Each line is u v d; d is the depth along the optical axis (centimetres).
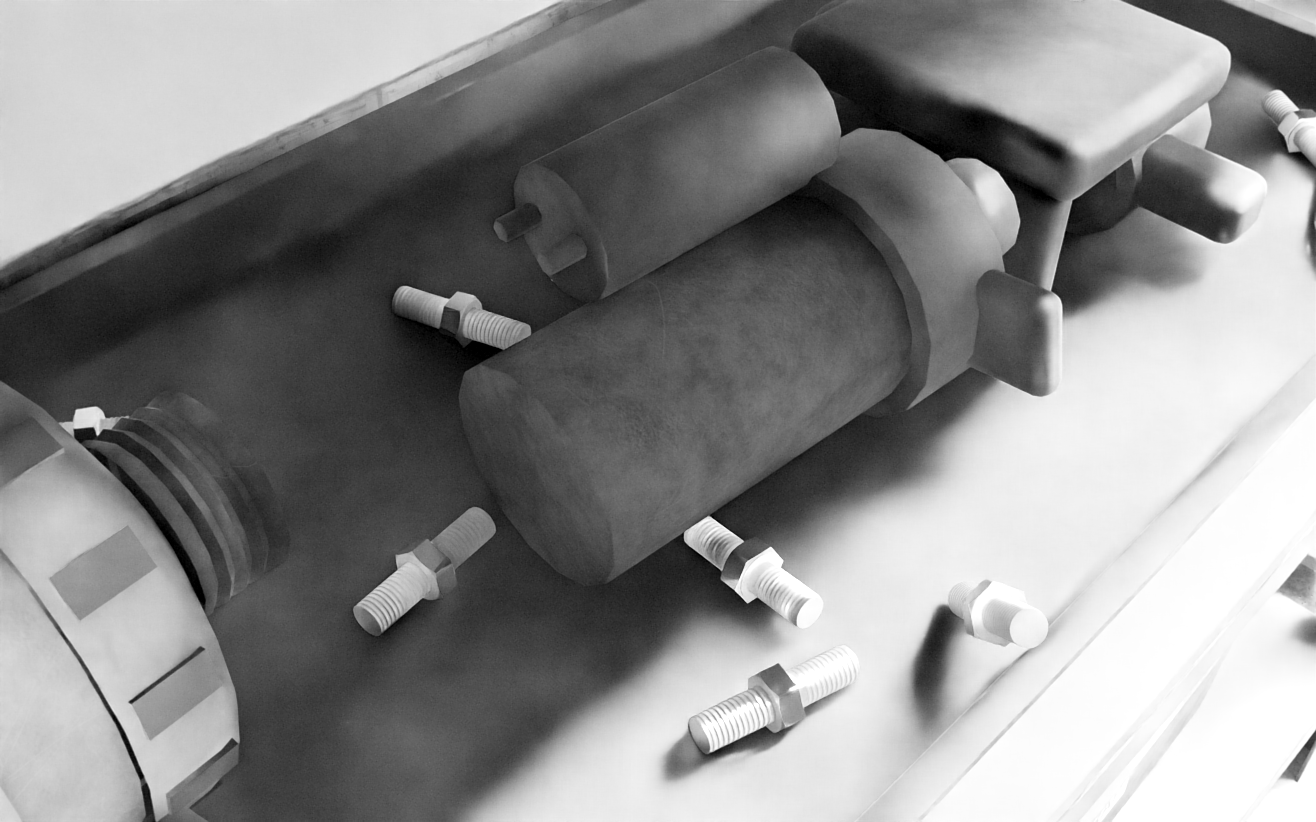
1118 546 52.7
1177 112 60.9
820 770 45.7
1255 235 66.5
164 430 42.0
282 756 45.5
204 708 37.8
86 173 10.0
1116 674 49.1
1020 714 43.8
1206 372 59.6
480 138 69.3
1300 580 119.9
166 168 10.4
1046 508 54.0
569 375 46.4
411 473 54.4
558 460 46.6
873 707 47.5
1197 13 77.3
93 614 35.3
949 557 52.1
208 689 37.5
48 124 9.6
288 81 10.9
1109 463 55.7
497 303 61.5
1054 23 63.4
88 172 10.0
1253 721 94.9
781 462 51.4
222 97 10.5
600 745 46.2
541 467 47.9
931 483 54.7
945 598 50.8
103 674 35.4
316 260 63.3
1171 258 65.1
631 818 44.3
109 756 36.4
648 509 46.8
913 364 52.8
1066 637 45.7
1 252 9.8
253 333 59.8
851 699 47.7
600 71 73.4
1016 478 55.0
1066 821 47.2
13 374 56.7
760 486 54.4
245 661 48.1
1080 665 49.4
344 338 59.7
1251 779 91.7
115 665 35.6
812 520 53.2
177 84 10.2
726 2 78.1
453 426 56.2
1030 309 50.7
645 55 75.2
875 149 52.9
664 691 47.7
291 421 56.2
